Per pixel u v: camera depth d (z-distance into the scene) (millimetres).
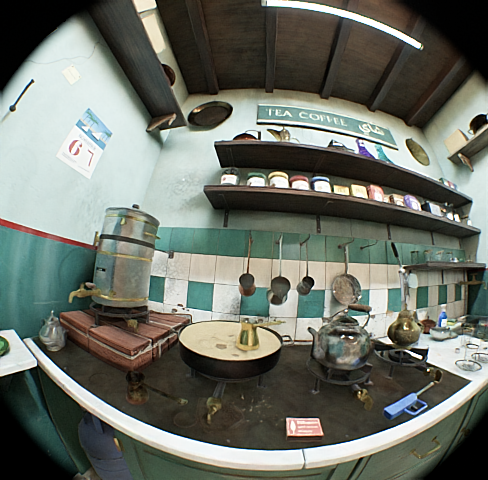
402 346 367
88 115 390
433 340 457
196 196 923
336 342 362
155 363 423
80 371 239
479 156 433
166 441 153
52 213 357
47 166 294
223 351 392
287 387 375
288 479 129
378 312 713
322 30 506
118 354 330
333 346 362
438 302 669
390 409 184
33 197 267
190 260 839
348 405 258
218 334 517
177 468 143
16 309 198
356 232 824
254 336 424
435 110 707
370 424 175
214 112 1084
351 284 726
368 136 945
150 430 167
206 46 677
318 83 994
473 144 415
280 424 230
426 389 200
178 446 149
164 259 845
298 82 1029
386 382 304
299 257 806
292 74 957
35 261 294
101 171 570
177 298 799
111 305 426
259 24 540
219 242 846
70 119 317
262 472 138
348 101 1083
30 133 183
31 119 164
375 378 342
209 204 906
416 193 823
